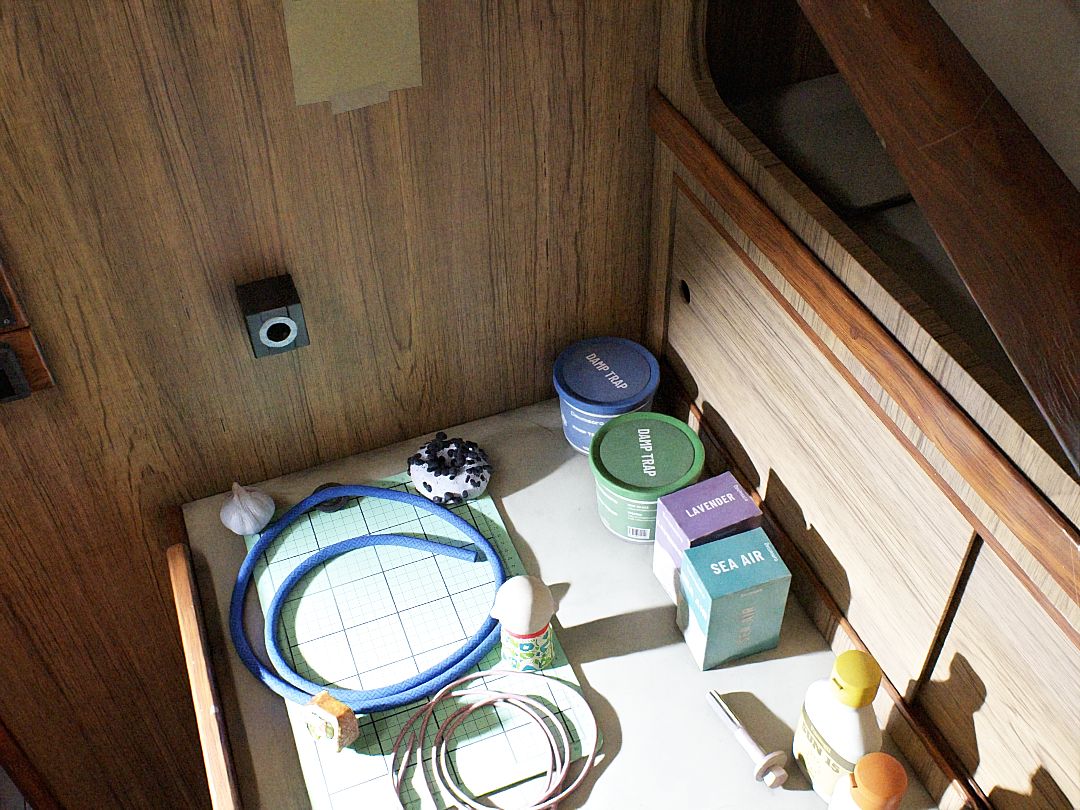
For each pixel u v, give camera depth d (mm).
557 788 902
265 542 1086
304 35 873
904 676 895
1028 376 383
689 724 948
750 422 1041
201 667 960
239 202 947
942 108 434
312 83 901
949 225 436
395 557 1079
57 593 1162
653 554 1078
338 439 1165
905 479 814
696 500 987
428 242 1045
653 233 1124
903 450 806
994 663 788
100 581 1173
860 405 846
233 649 1014
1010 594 748
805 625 1015
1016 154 395
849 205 896
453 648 1004
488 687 974
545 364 1204
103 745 1350
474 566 1069
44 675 1234
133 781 1418
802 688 969
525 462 1169
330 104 919
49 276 928
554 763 922
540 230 1083
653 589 1049
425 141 974
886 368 772
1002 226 393
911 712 898
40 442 1032
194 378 1048
